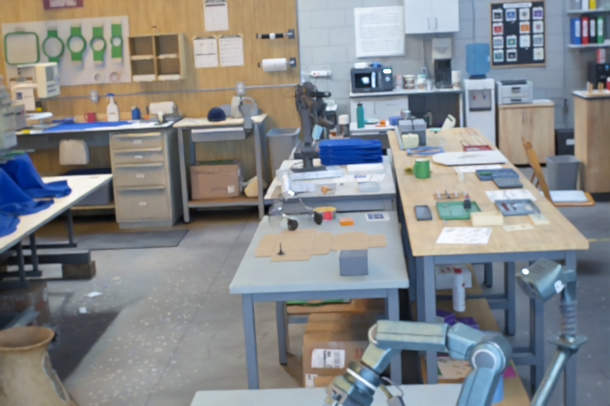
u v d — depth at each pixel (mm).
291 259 4018
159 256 7522
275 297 3705
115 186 8515
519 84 10596
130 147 8441
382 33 10939
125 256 7584
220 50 8961
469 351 1548
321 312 5159
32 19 9021
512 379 4068
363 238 4319
